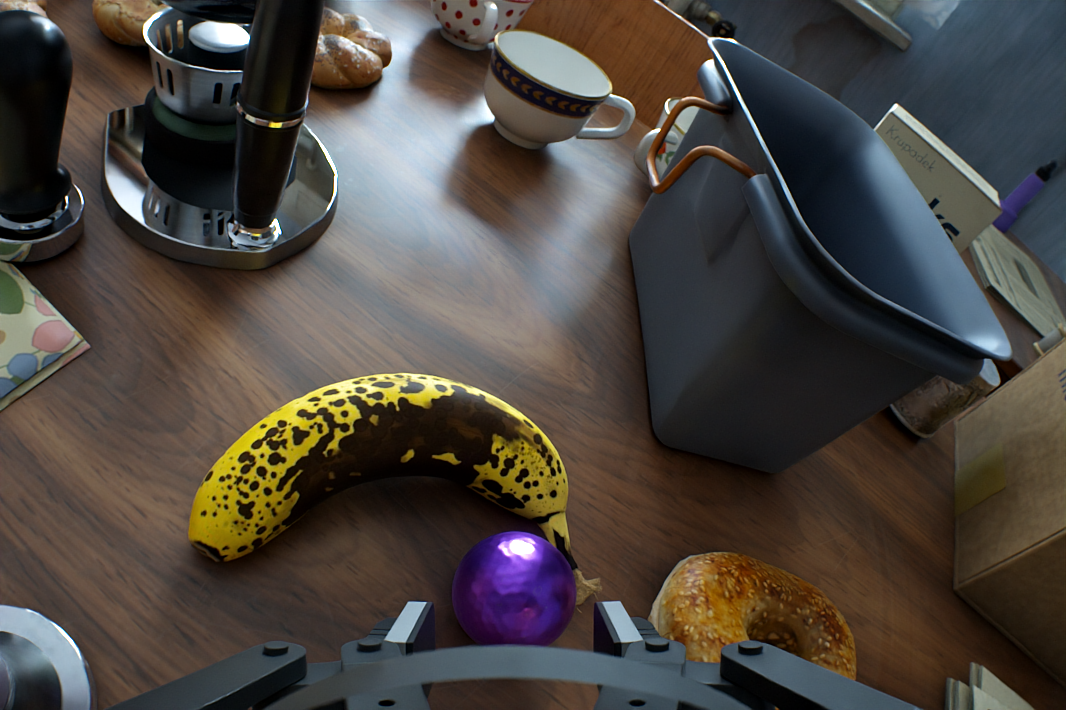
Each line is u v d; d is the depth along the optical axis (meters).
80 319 0.224
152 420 0.213
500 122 0.420
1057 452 0.315
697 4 1.347
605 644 0.140
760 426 0.285
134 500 0.193
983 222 0.369
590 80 0.439
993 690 0.262
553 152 0.448
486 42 0.500
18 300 0.212
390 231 0.328
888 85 1.335
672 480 0.296
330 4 0.473
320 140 0.354
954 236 0.385
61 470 0.187
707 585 0.229
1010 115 1.217
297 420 0.200
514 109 0.399
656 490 0.289
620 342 0.345
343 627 0.197
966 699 0.260
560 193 0.416
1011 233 0.888
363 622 0.201
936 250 0.277
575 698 0.211
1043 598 0.294
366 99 0.400
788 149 0.364
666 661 0.112
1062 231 1.081
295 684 0.109
